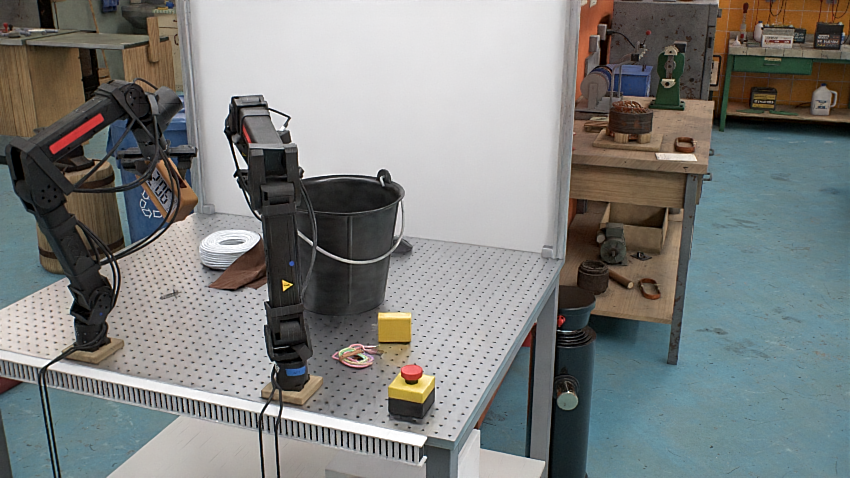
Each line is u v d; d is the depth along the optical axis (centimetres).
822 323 398.6
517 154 233.7
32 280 443.8
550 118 227.6
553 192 233.6
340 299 199.2
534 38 222.5
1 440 201.2
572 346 253.8
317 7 240.3
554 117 227.1
